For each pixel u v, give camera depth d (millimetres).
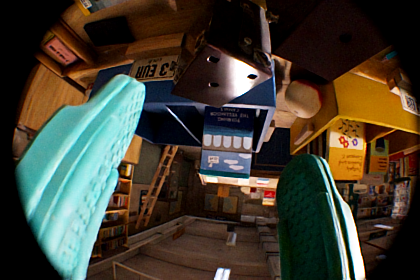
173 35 277
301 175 69
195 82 213
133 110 53
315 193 59
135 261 3534
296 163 76
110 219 2827
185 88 230
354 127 410
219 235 6935
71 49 245
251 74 193
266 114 348
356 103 275
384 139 457
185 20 247
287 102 372
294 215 64
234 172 482
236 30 167
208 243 6162
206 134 462
